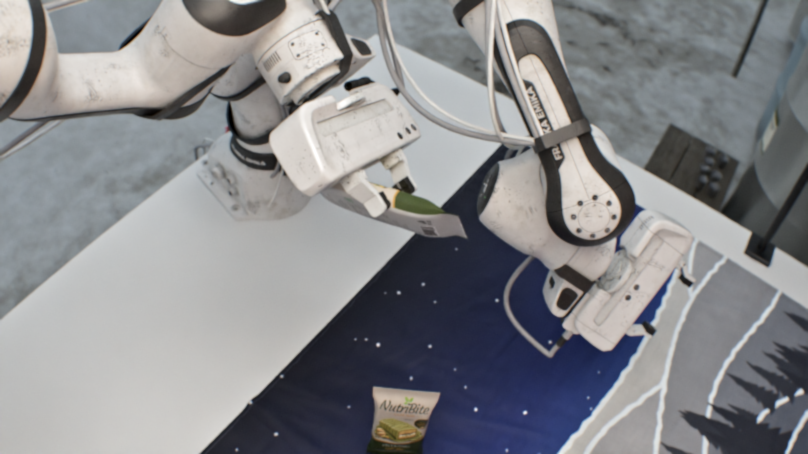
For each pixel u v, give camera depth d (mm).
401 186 718
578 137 689
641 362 1047
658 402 1000
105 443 891
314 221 1194
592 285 851
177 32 588
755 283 1170
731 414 987
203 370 987
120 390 949
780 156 1949
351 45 705
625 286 877
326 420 952
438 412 973
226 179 1195
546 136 682
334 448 924
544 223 818
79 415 913
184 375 979
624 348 1063
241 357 1008
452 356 1037
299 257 1141
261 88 966
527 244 834
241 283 1097
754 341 1083
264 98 992
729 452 942
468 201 1250
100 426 907
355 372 1007
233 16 583
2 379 932
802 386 1024
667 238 851
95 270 1087
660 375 1032
